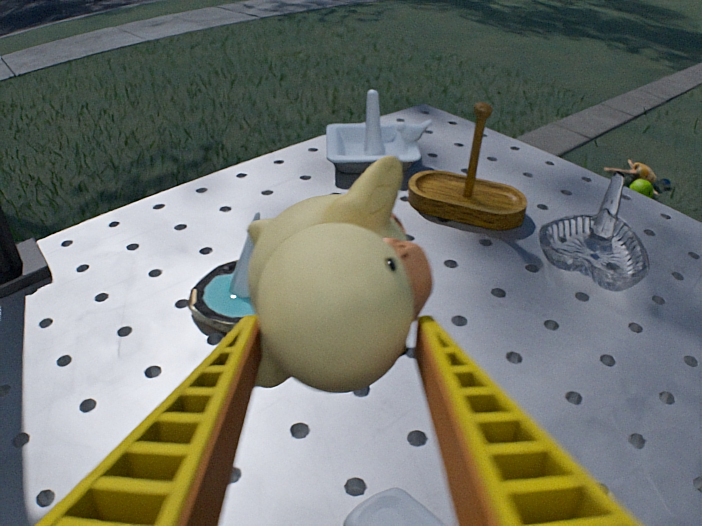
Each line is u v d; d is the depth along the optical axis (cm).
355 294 13.3
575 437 31.1
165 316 39.9
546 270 45.0
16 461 28.7
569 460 8.9
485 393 11.5
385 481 29.1
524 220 51.5
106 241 48.0
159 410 10.5
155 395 33.7
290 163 60.8
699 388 33.8
